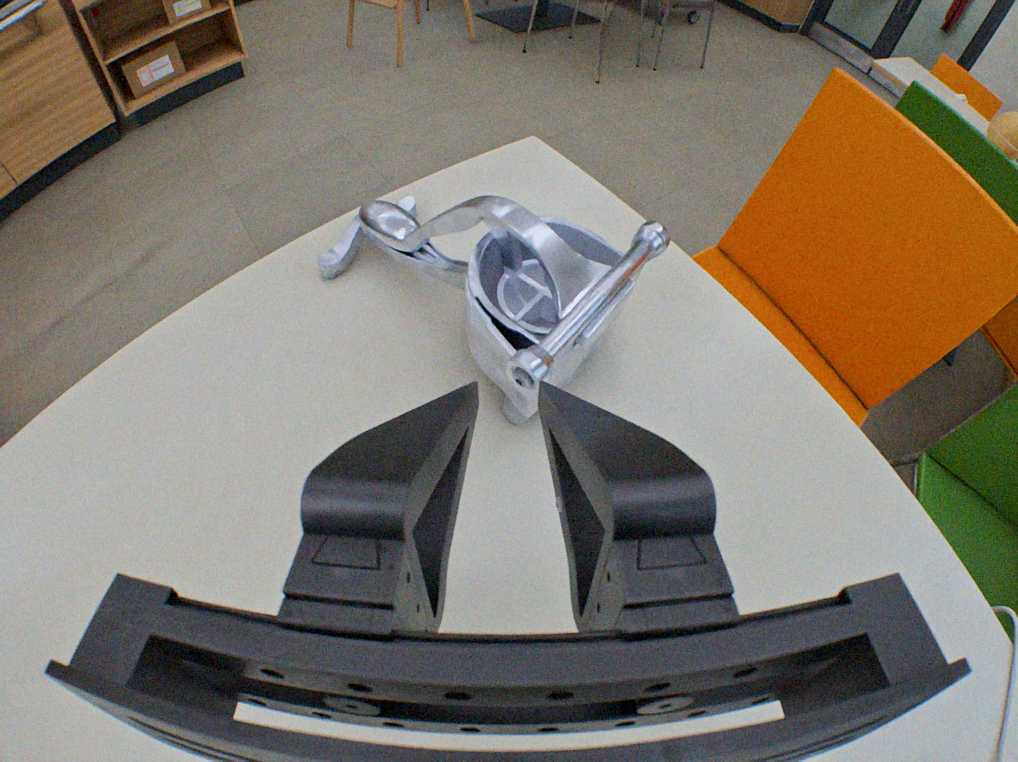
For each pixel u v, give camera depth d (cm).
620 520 7.0
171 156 144.5
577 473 9.5
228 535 20.1
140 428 22.0
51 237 120.9
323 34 205.1
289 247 29.2
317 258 28.9
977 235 36.8
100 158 145.2
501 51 198.7
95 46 109.1
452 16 223.8
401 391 24.9
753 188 160.8
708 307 30.0
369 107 163.0
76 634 15.7
